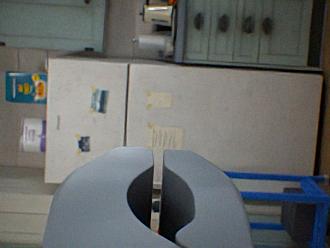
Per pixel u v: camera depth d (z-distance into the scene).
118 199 0.206
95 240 0.185
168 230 0.244
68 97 3.683
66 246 0.182
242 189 3.814
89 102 3.692
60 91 3.675
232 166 3.789
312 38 3.904
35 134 4.108
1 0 4.003
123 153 0.251
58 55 4.391
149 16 4.132
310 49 3.915
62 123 3.706
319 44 3.912
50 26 4.049
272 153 3.785
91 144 3.733
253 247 0.188
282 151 3.786
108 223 0.193
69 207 0.200
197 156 0.254
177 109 3.719
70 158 3.742
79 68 3.658
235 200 0.211
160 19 4.137
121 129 3.726
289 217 3.163
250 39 3.834
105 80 3.675
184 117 3.729
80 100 3.688
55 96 3.679
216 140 3.759
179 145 3.751
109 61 3.770
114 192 0.210
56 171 3.752
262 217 3.835
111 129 3.723
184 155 0.254
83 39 4.070
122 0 4.347
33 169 4.457
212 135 3.753
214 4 3.784
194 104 3.718
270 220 3.781
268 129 3.760
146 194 0.239
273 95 3.728
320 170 3.815
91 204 0.202
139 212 0.236
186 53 3.825
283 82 3.718
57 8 4.032
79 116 3.704
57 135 3.717
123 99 3.697
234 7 3.791
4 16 4.027
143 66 3.671
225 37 3.826
